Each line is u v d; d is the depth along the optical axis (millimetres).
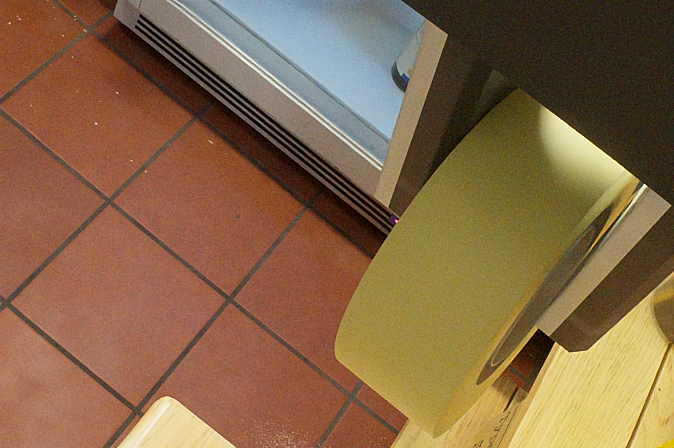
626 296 130
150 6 1288
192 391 1200
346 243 1401
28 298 1171
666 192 92
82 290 1205
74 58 1367
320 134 1283
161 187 1323
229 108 1392
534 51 92
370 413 1284
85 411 1133
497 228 129
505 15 91
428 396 137
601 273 130
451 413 148
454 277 130
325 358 1297
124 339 1197
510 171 131
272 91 1276
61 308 1183
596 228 152
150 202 1305
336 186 1382
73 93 1338
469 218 130
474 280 129
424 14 98
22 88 1309
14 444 1080
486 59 97
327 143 1287
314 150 1359
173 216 1309
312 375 1277
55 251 1215
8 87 1301
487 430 1167
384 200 158
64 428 1113
